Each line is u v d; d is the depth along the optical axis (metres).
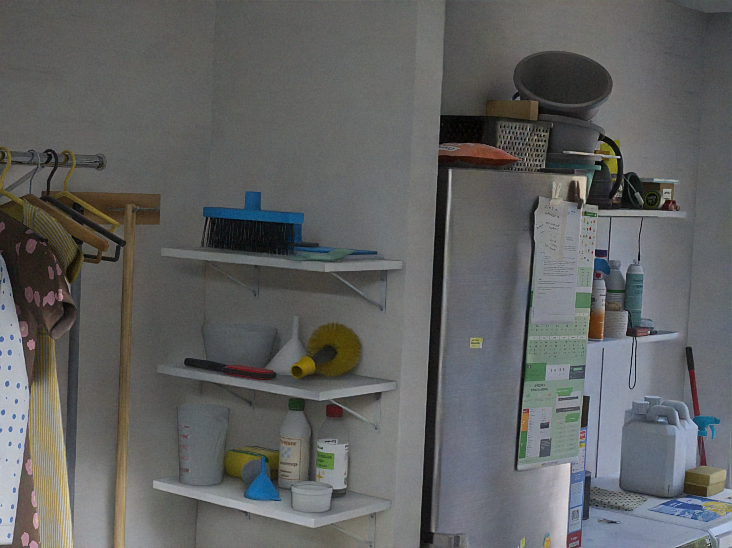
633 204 4.593
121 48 3.120
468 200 3.132
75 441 3.042
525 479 3.403
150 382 3.269
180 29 3.255
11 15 2.883
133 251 3.057
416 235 3.027
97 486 3.166
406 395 3.044
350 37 3.084
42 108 2.964
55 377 2.422
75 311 2.292
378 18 3.034
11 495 2.236
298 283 3.198
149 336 3.255
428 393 3.139
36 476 2.462
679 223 5.354
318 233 3.156
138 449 3.256
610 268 4.660
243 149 3.293
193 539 3.421
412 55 2.980
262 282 3.267
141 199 3.179
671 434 4.500
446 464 3.151
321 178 3.147
